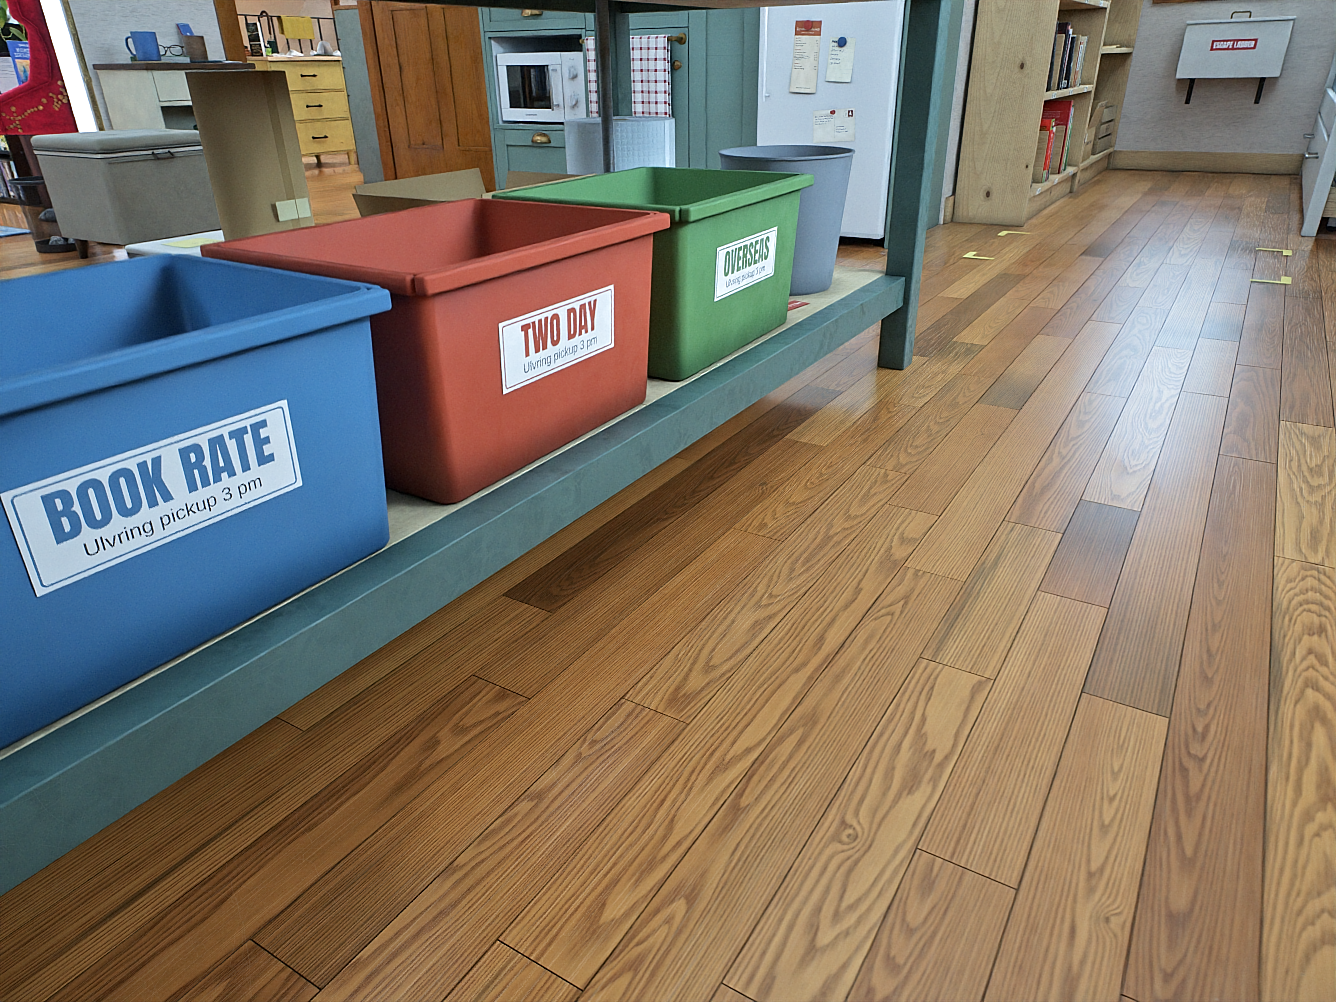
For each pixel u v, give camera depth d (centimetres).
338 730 91.0
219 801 82.6
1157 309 235.0
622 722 91.4
